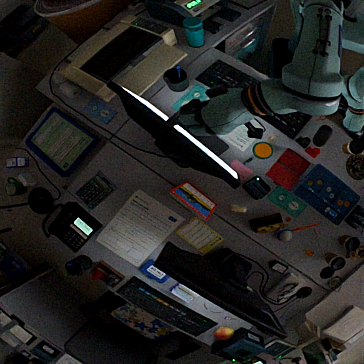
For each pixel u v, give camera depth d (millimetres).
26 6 1389
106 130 956
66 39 1762
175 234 955
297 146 880
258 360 904
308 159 878
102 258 999
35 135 1116
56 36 1774
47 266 1902
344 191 857
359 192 856
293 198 893
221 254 925
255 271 877
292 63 293
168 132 576
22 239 1918
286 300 917
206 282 630
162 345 1681
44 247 1889
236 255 918
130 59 815
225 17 841
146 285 960
